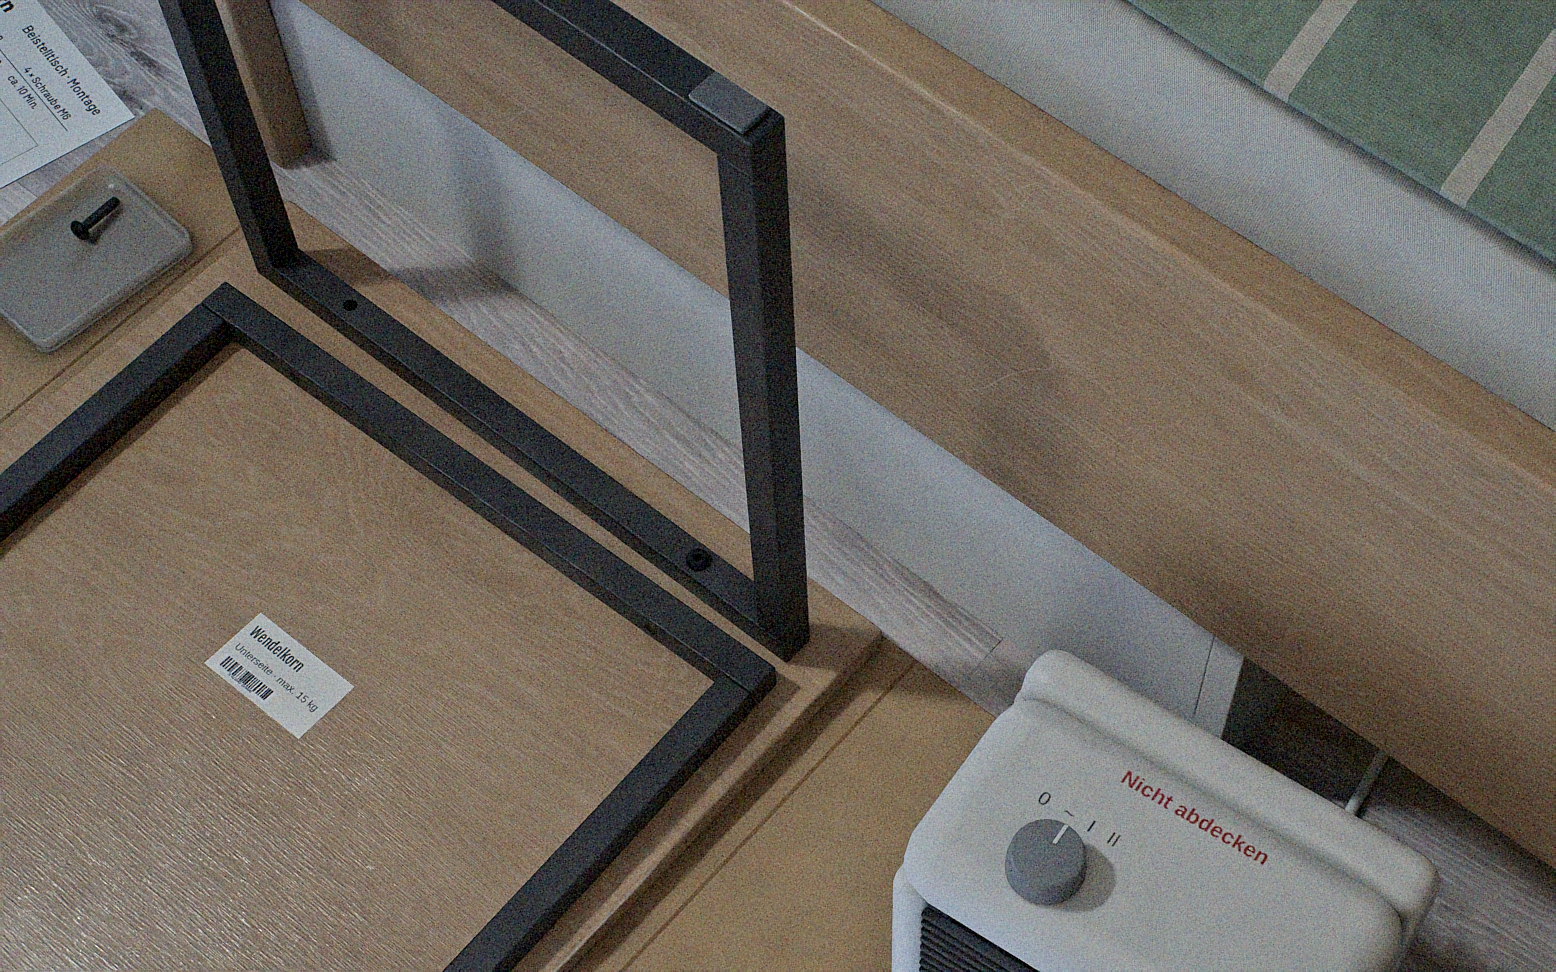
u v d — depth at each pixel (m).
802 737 1.321
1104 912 1.031
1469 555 0.958
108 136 1.514
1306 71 0.891
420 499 1.367
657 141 1.158
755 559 1.244
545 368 1.439
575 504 1.361
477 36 1.205
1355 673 1.079
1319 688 1.109
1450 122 0.878
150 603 1.334
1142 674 1.277
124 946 1.242
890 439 1.277
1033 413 1.104
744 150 0.956
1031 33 0.973
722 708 1.286
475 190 1.402
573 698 1.310
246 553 1.350
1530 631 0.967
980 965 1.095
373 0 1.253
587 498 1.345
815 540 1.386
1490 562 0.952
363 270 1.440
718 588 1.319
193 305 1.427
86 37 1.551
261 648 1.322
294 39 1.421
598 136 1.194
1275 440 0.990
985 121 0.976
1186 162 0.961
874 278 1.113
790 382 1.108
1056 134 0.973
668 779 1.266
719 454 1.412
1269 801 1.061
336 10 1.291
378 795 1.282
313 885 1.258
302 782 1.285
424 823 1.275
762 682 1.294
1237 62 0.897
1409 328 0.941
